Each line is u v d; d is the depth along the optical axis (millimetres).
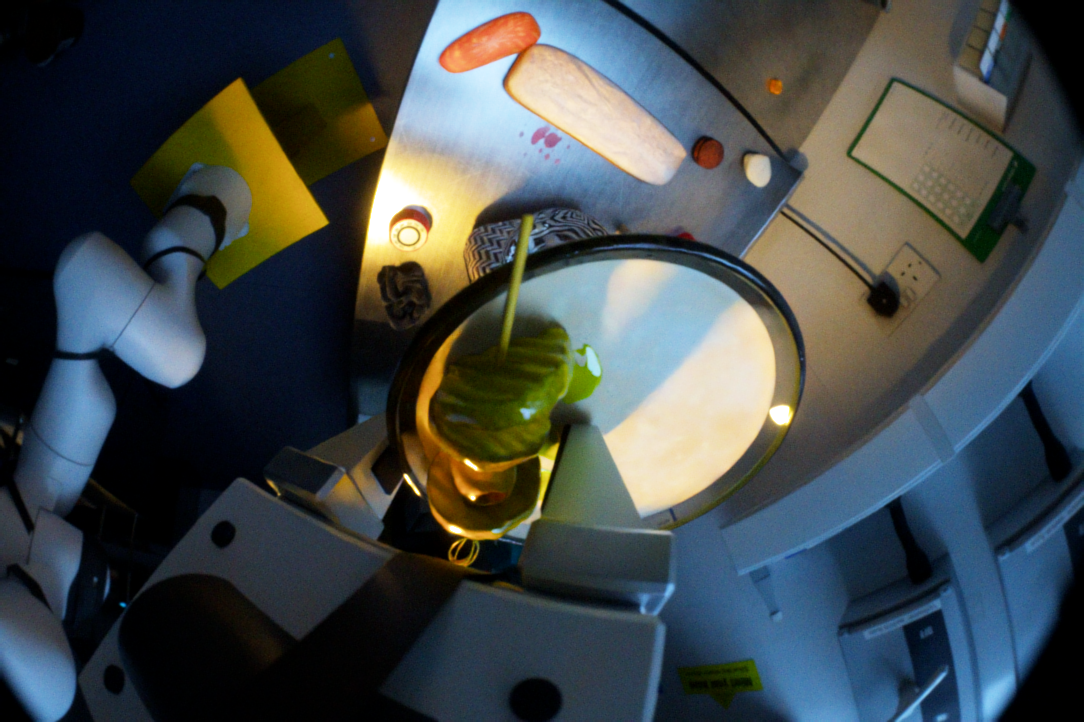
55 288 145
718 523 610
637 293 67
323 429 2388
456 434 66
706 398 83
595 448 76
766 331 69
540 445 71
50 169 424
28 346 456
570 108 341
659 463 98
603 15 286
